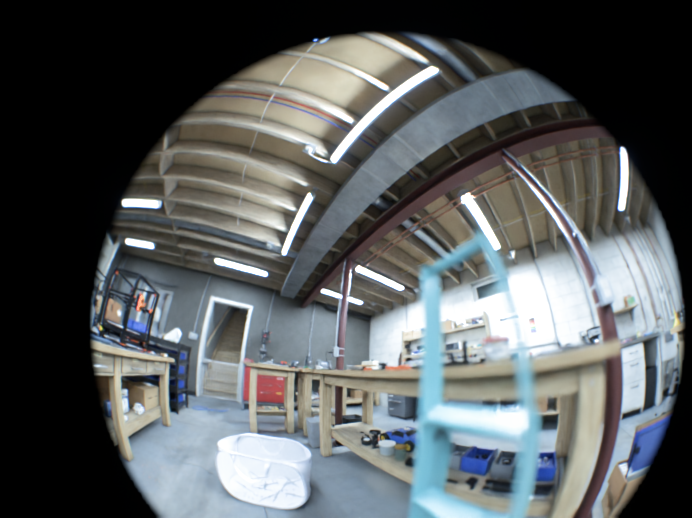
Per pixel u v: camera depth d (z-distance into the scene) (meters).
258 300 3.269
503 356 0.478
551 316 1.898
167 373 0.771
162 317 2.140
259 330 3.201
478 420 0.278
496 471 0.543
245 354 2.894
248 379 2.414
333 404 2.436
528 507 0.270
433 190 1.228
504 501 0.357
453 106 0.442
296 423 2.208
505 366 0.436
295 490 0.713
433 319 0.454
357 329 5.048
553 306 1.883
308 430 1.567
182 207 0.892
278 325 3.530
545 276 2.008
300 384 2.171
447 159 1.194
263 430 1.626
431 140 0.764
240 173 1.009
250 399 1.535
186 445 0.571
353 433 1.364
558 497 0.185
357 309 4.925
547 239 1.939
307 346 3.936
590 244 1.294
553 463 0.422
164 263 1.493
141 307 0.405
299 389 2.144
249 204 1.461
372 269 3.359
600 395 0.211
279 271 2.807
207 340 2.525
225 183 0.912
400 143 0.815
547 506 0.214
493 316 2.674
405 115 0.755
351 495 0.785
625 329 0.839
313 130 0.828
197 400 1.742
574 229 0.412
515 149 0.620
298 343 3.794
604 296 0.313
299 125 0.728
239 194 1.288
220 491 0.387
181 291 1.916
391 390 0.854
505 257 2.593
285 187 1.436
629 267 0.694
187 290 2.034
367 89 0.470
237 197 1.318
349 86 0.417
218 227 1.432
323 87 0.375
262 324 3.269
